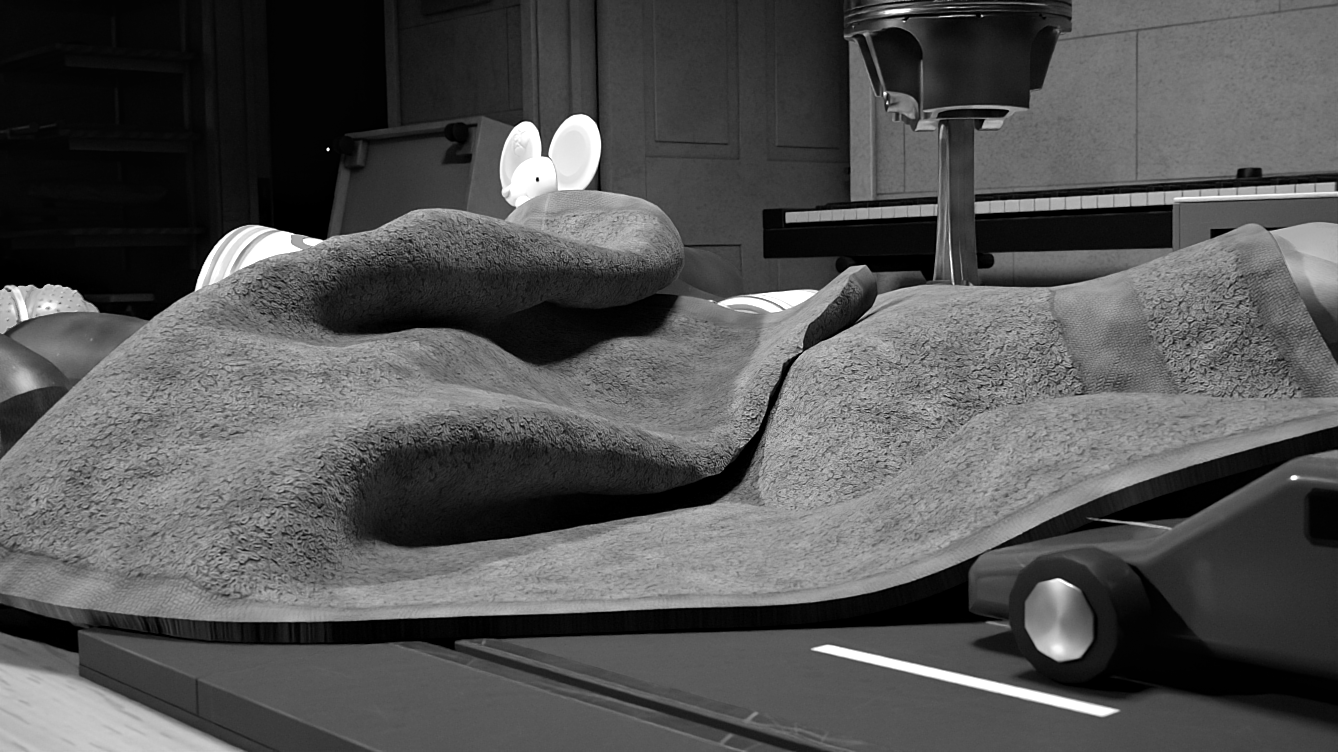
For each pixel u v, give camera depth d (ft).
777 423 1.445
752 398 1.464
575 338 1.613
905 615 0.917
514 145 3.362
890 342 1.471
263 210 15.592
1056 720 0.710
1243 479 0.941
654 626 0.886
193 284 15.884
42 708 0.857
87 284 17.785
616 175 11.919
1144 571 0.766
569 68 11.779
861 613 0.893
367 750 0.692
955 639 0.859
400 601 0.918
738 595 0.916
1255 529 0.723
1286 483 0.712
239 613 0.890
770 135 12.972
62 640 1.009
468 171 11.532
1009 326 1.477
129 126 15.355
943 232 2.225
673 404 1.535
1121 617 0.743
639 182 12.067
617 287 1.620
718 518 1.166
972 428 1.067
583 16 11.848
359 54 27.051
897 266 7.925
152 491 1.008
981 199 7.431
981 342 1.469
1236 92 7.677
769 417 1.463
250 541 0.947
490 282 1.462
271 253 1.936
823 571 0.960
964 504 0.974
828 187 13.416
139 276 16.786
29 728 0.820
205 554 0.938
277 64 26.076
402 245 1.382
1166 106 7.953
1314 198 1.978
